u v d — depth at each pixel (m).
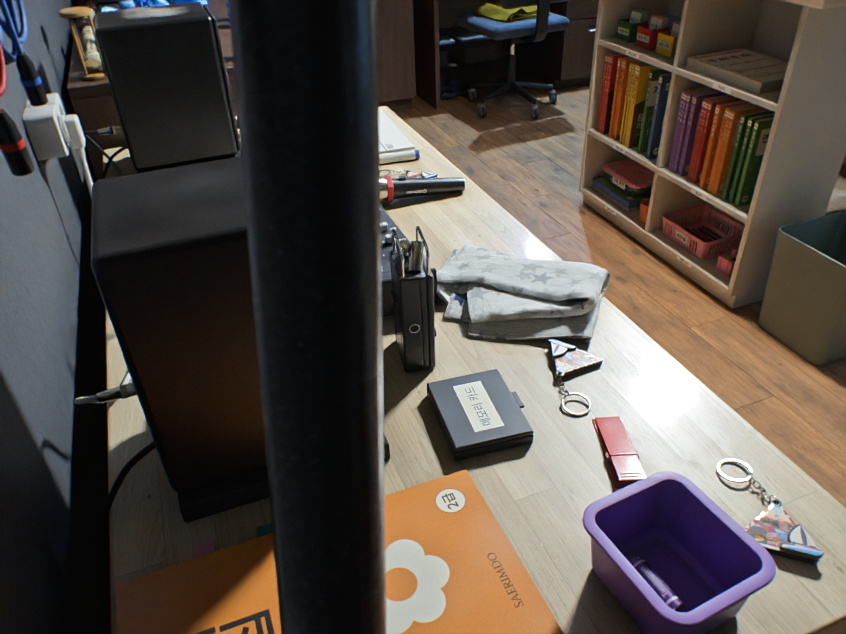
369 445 0.077
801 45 1.660
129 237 0.477
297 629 0.084
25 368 0.632
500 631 0.497
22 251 0.727
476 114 3.689
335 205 0.065
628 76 2.312
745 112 1.943
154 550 0.574
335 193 0.065
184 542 0.579
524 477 0.627
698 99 2.058
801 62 1.689
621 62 2.341
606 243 2.482
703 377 1.857
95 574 0.693
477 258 0.902
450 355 0.778
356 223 0.067
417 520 0.581
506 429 0.654
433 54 3.630
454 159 3.179
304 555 0.079
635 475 0.609
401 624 0.504
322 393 0.072
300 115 0.062
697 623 0.444
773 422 1.708
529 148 3.262
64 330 0.832
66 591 0.587
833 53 1.712
